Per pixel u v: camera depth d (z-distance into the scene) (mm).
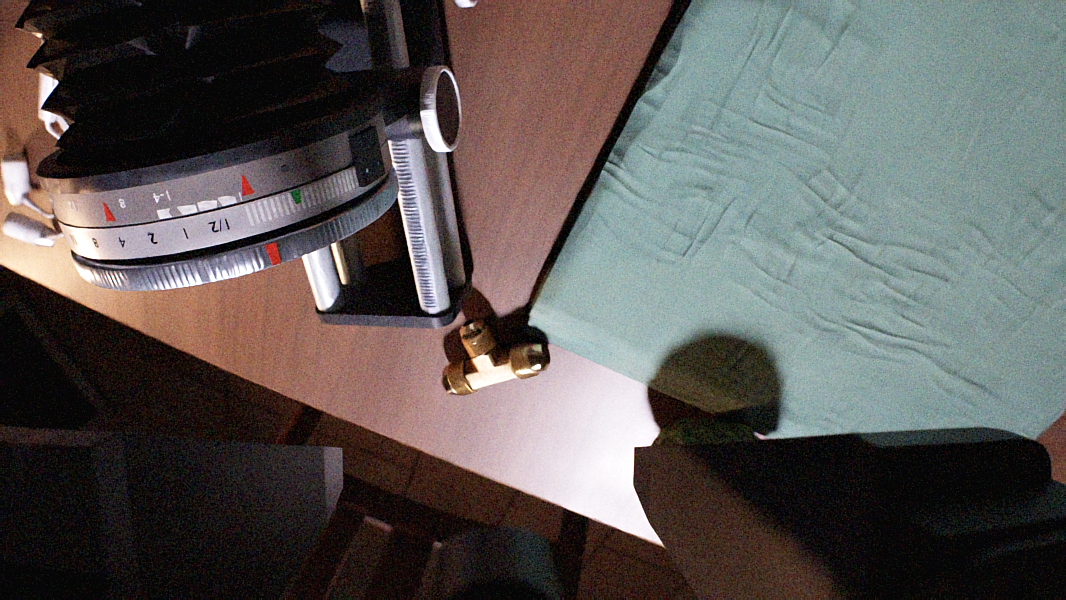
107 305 338
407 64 189
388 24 178
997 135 185
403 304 247
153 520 68
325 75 136
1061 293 208
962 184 198
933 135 191
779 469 81
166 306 326
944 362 236
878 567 61
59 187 110
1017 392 235
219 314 320
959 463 63
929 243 212
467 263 268
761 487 86
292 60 120
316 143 122
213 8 106
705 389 268
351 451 1531
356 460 1547
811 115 197
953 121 187
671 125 210
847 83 188
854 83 188
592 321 261
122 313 338
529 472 338
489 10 207
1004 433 66
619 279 247
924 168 198
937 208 204
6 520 57
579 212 242
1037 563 50
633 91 213
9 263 339
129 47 100
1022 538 52
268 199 118
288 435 627
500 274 268
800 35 183
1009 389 235
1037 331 219
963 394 241
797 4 179
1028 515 55
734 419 278
